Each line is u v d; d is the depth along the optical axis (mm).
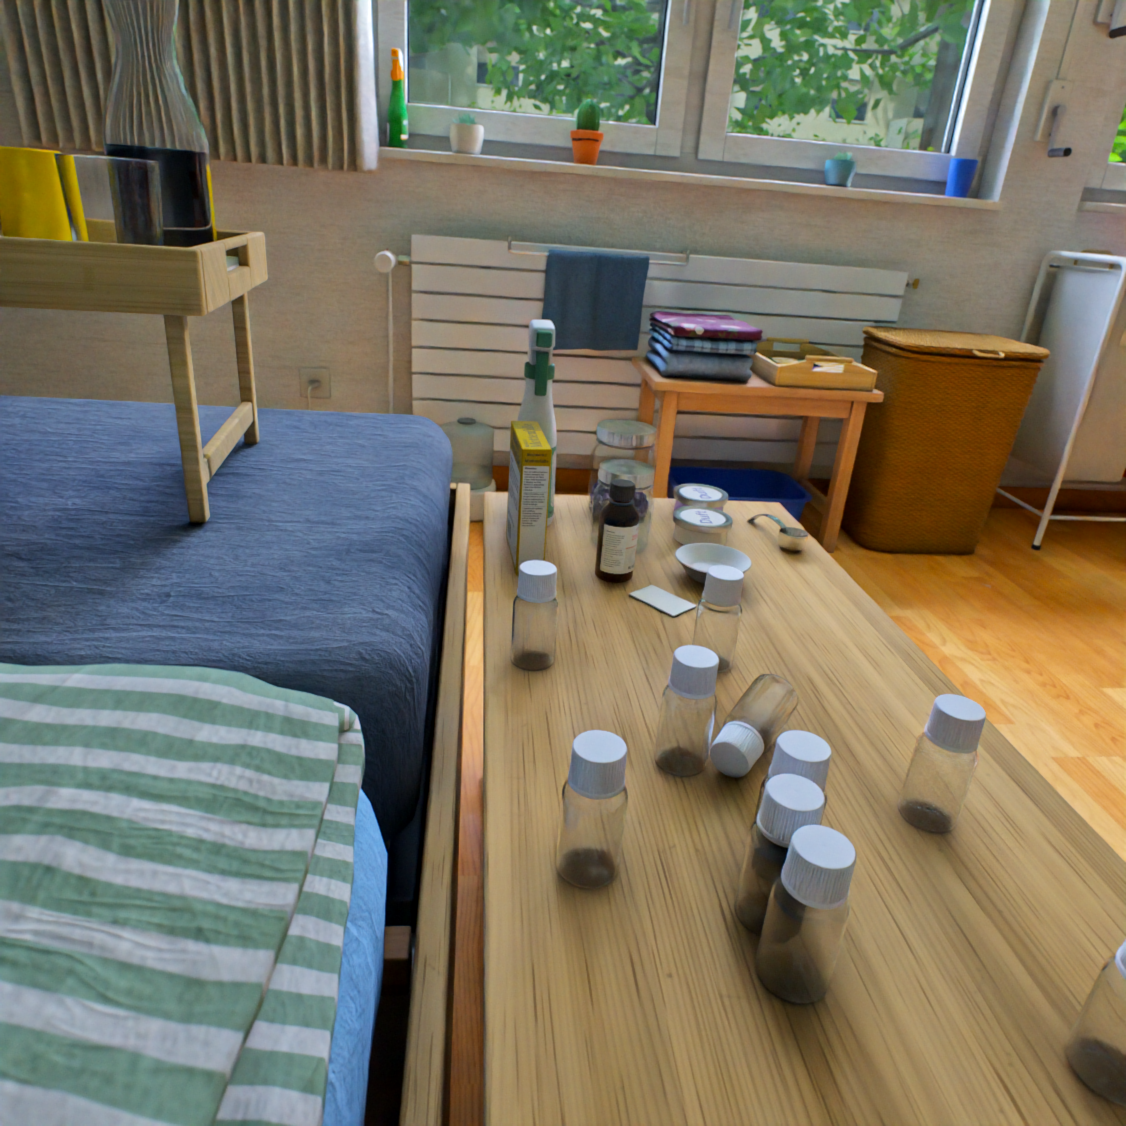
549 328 904
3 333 2204
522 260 2189
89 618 603
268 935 224
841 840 398
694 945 443
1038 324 2487
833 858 387
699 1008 408
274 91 2012
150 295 674
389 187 2153
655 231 2266
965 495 2210
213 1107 182
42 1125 165
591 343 2241
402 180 2149
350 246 2203
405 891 630
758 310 2307
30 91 1954
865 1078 380
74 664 546
